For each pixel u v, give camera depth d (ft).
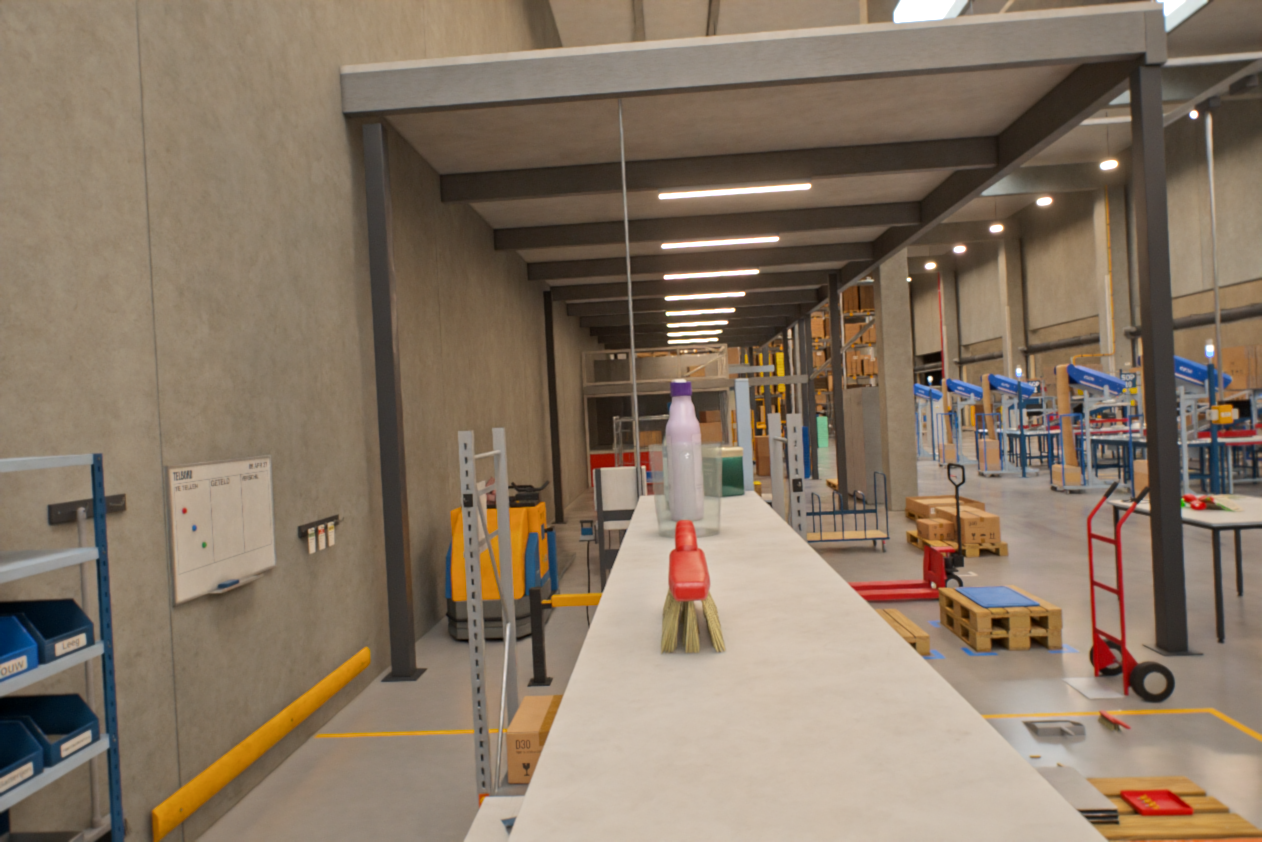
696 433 4.785
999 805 1.290
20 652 7.433
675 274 43.400
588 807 1.353
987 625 19.080
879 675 1.929
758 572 3.201
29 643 7.618
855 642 2.203
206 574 12.697
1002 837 1.196
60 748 7.847
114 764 8.477
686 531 2.812
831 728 1.629
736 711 1.747
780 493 11.445
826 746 1.545
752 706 1.771
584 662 2.150
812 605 2.632
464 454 9.810
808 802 1.332
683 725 1.685
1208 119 20.778
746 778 1.429
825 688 1.860
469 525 9.907
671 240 35.189
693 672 2.022
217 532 13.059
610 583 3.138
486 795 9.820
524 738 10.133
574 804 1.366
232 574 13.432
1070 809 1.266
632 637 2.366
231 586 13.010
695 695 1.858
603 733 1.664
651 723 1.705
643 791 1.400
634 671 2.054
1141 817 10.507
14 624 7.625
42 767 7.617
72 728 8.392
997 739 1.537
